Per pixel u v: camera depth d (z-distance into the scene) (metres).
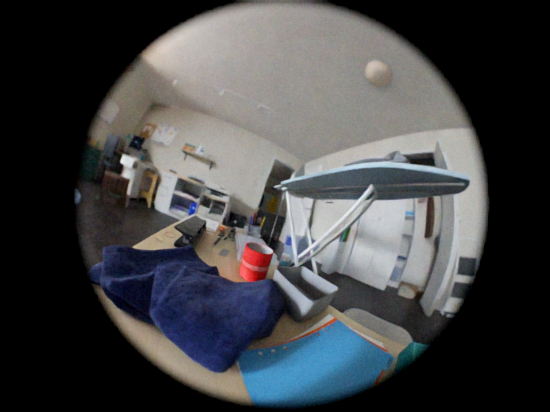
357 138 1.533
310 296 0.214
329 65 0.496
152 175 0.978
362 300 0.605
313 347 0.060
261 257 0.242
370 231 1.228
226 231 0.614
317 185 0.615
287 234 2.646
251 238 0.587
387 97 0.503
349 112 1.097
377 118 0.909
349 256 1.360
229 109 1.595
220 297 0.116
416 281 0.514
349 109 1.044
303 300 0.137
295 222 2.524
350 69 0.436
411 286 0.493
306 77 0.774
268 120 1.853
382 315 0.314
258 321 0.081
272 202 5.443
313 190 0.704
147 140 0.979
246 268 0.238
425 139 0.465
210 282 0.143
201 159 1.823
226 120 1.962
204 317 0.056
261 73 0.793
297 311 0.133
